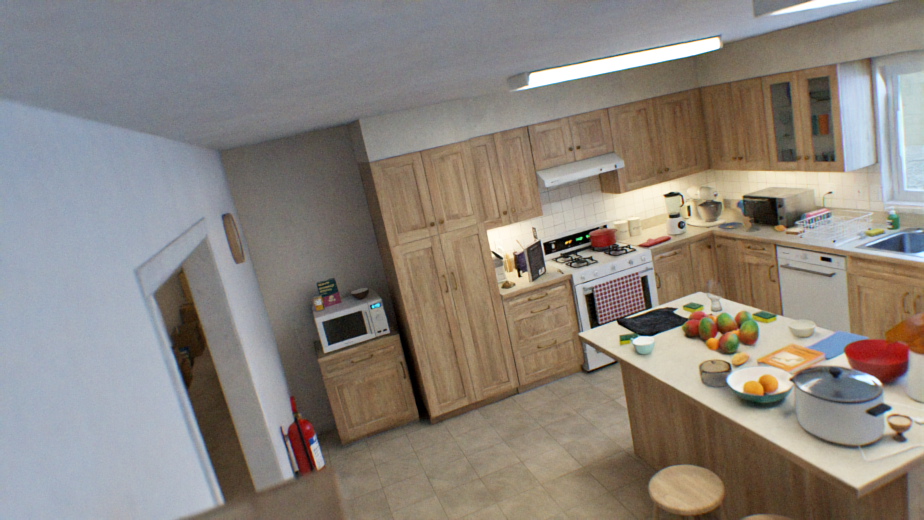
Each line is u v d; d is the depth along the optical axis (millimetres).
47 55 663
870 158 4161
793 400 2342
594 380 4826
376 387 4569
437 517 3540
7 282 710
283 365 4760
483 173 4726
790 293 4517
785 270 4505
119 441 923
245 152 4449
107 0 527
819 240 4210
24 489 621
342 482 4132
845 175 4458
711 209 5164
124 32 644
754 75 4611
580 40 1879
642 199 5597
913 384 2150
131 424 998
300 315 4748
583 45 2086
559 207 5333
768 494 2589
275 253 4620
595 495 3430
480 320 4585
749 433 2232
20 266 755
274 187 4550
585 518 3259
